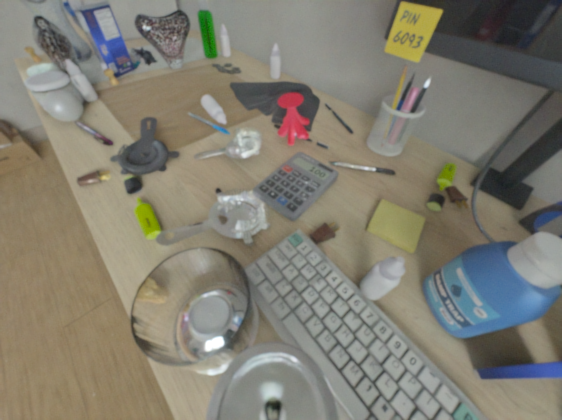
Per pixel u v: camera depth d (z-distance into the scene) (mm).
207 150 484
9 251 1094
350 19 553
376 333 252
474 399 239
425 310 294
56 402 763
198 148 487
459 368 256
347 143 521
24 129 1557
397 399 218
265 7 721
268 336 268
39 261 1069
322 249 344
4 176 1402
